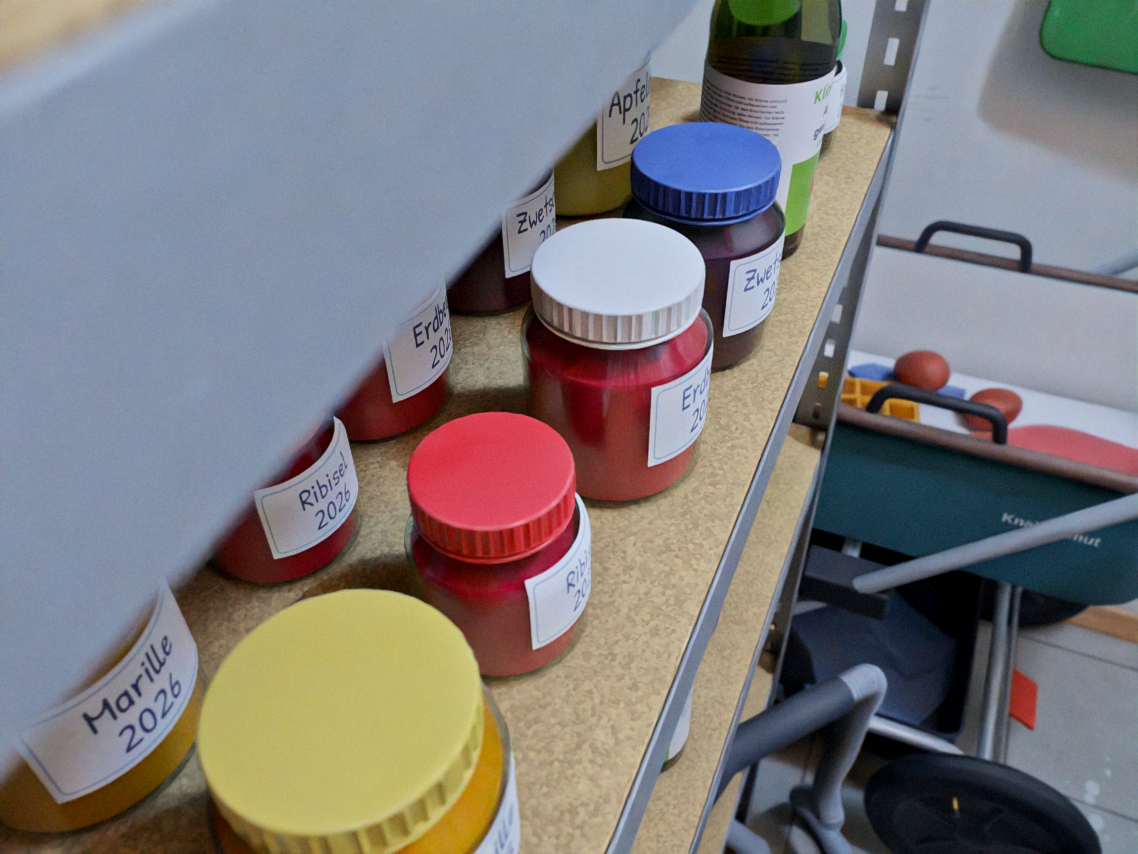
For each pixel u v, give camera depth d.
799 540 1.051
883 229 1.518
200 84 0.066
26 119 0.055
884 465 1.151
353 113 0.083
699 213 0.443
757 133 0.475
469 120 0.103
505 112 0.110
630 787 0.339
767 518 0.857
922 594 1.684
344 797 0.228
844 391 1.367
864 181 0.648
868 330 1.464
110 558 0.070
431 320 0.441
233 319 0.075
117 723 0.304
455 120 0.100
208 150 0.068
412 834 0.237
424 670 0.253
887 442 1.126
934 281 1.379
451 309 0.549
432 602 0.352
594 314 0.370
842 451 1.162
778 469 0.901
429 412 0.472
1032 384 1.413
